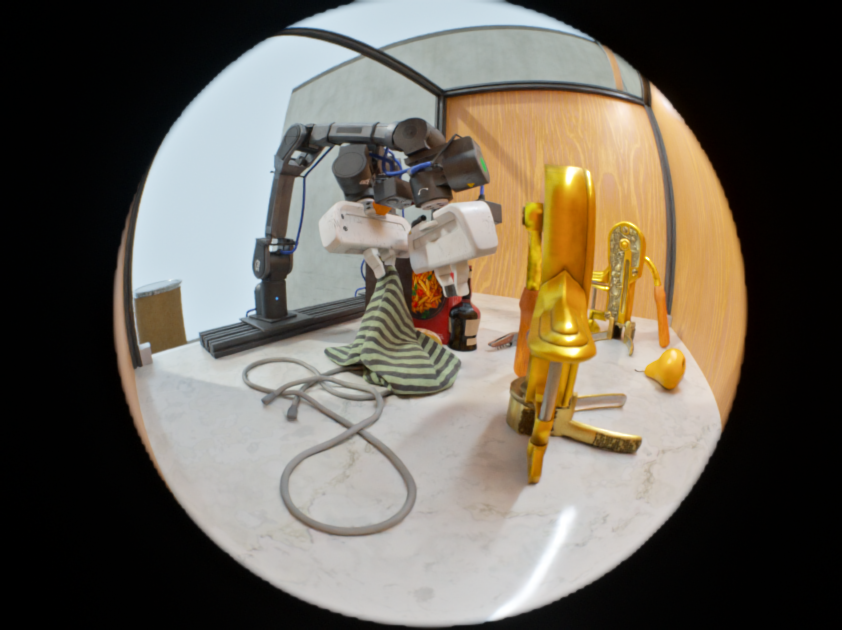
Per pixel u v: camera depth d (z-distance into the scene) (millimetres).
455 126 1186
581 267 257
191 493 151
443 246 427
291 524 177
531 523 194
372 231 489
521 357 461
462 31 1918
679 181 627
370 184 501
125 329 278
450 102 1169
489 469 273
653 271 617
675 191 709
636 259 611
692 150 367
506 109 1053
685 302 663
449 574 146
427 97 2295
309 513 196
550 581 118
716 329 378
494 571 145
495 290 1243
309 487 229
